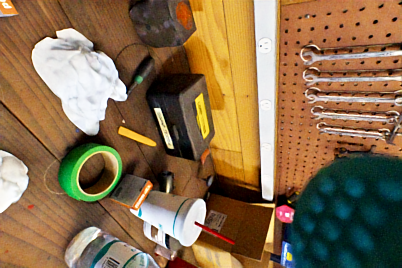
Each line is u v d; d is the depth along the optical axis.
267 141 0.640
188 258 0.797
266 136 0.629
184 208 0.414
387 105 0.456
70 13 0.313
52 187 0.322
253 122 0.652
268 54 0.468
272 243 1.155
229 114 0.674
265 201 0.857
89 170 0.375
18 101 0.272
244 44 0.506
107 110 0.392
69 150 0.338
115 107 0.408
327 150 0.598
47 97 0.300
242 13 0.462
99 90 0.339
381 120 0.460
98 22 0.353
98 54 0.331
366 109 0.479
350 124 0.518
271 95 0.532
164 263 0.646
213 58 0.567
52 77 0.300
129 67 0.425
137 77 0.428
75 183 0.318
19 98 0.272
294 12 0.419
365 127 0.507
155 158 0.539
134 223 0.500
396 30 0.374
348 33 0.404
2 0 0.233
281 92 0.544
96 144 0.358
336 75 0.460
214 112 0.697
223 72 0.582
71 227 0.358
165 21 0.383
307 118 0.560
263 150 0.673
